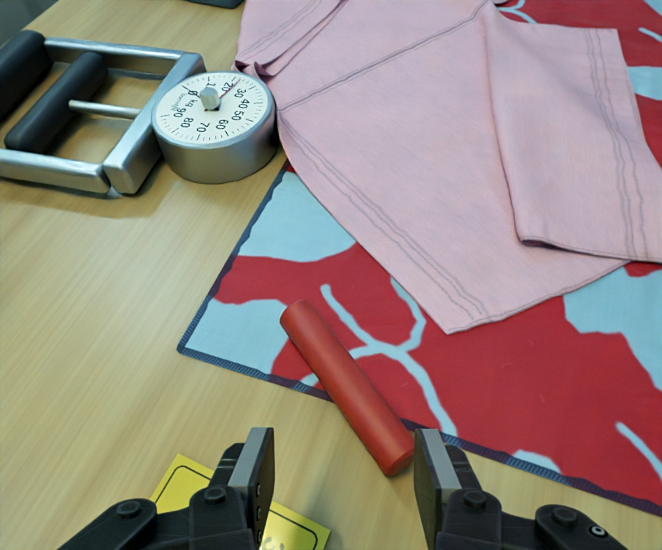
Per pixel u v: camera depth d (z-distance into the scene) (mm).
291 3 448
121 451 233
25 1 1107
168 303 278
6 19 1171
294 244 297
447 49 398
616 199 291
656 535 202
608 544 104
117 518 113
